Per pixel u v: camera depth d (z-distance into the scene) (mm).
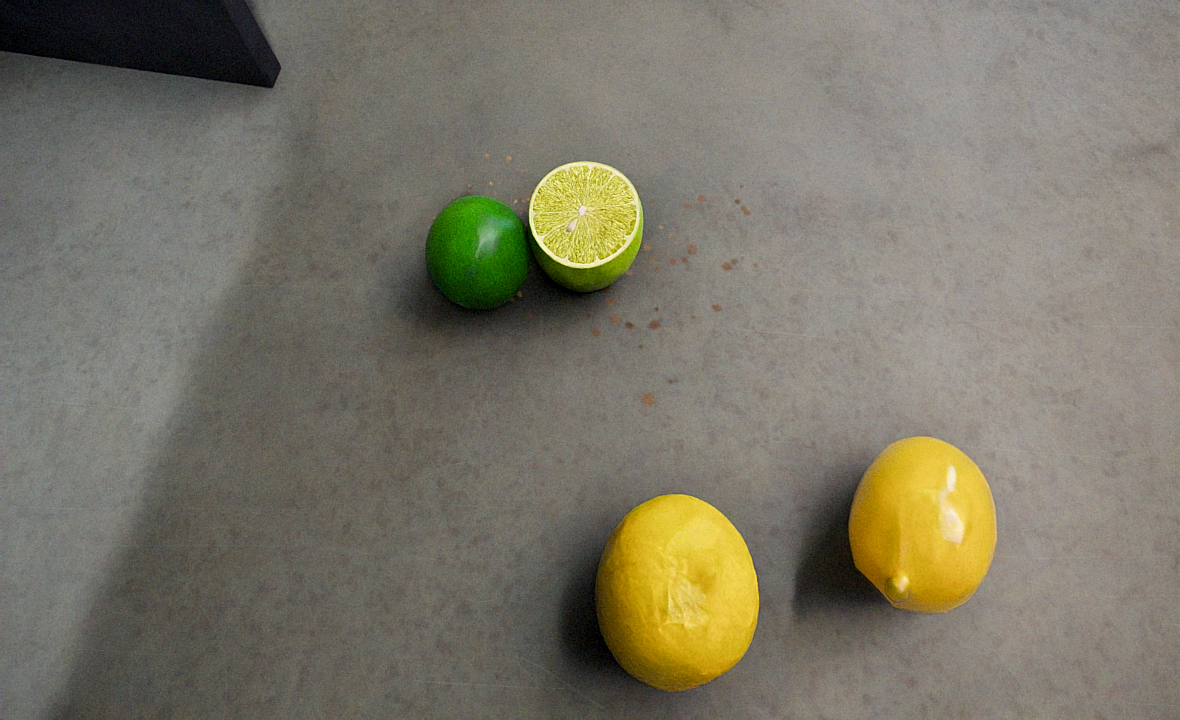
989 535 272
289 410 355
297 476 341
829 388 363
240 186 408
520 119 430
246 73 427
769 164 419
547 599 321
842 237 400
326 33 456
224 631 313
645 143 424
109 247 391
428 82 441
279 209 402
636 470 345
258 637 313
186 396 357
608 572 268
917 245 398
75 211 400
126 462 343
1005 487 344
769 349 372
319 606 318
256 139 422
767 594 323
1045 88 445
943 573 264
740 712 303
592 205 355
